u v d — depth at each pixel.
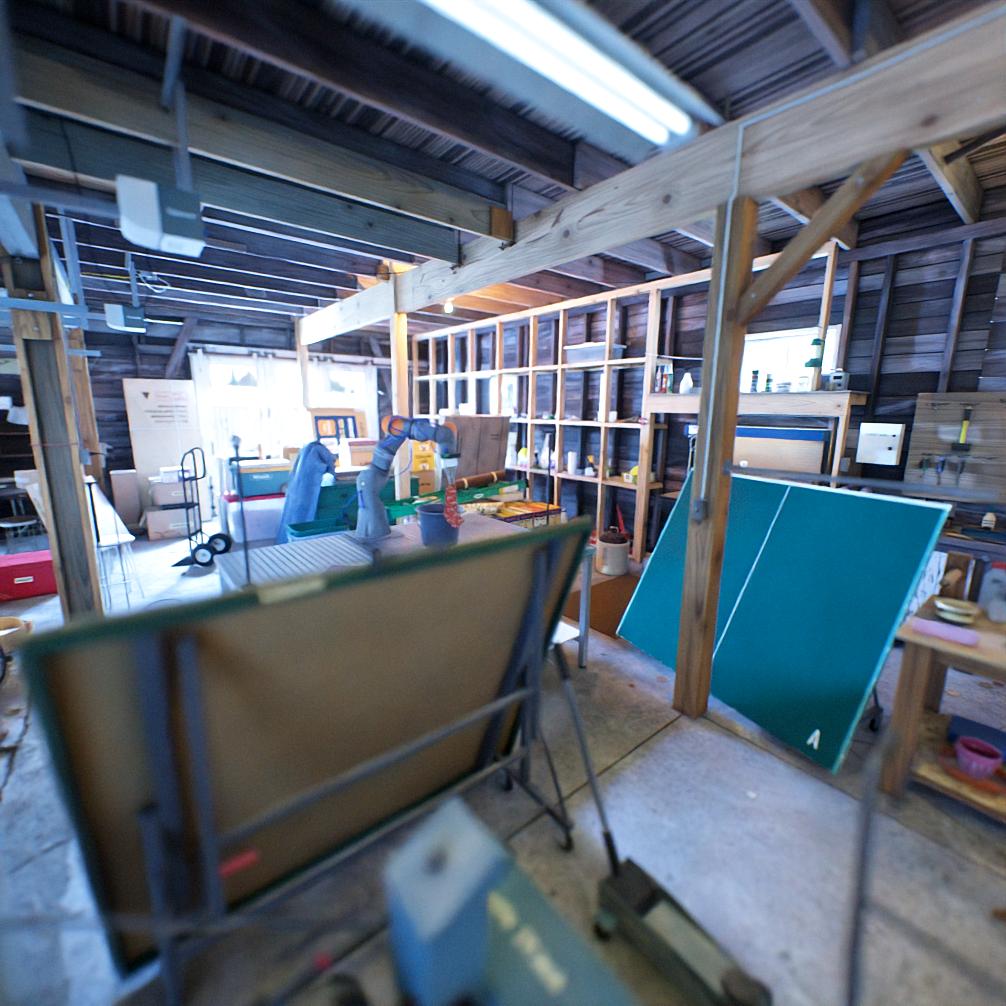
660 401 4.884
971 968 0.789
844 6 1.693
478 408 8.233
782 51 2.079
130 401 6.359
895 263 3.696
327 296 5.916
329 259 4.596
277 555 2.773
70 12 1.918
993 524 3.331
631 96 1.091
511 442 7.444
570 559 1.802
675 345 5.276
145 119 2.090
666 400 4.829
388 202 2.813
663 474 5.546
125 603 4.069
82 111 1.965
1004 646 1.907
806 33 1.981
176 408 6.674
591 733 2.513
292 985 1.295
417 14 0.883
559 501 6.285
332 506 5.305
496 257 3.585
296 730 1.358
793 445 4.161
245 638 1.101
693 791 2.139
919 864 1.807
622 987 0.999
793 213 3.194
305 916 1.595
